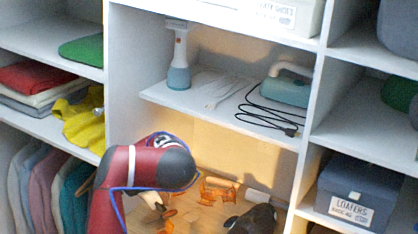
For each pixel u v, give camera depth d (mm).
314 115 1246
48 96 1981
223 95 1765
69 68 1718
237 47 1926
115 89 1614
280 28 1234
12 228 2451
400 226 1331
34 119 1986
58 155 2207
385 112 1430
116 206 1135
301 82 1729
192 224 1886
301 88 1711
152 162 1174
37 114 1973
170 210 1911
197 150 2226
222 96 1762
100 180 1143
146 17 1642
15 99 1990
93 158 1768
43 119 1993
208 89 1810
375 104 1475
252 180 2126
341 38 1236
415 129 1314
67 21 2194
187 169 1190
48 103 1997
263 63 1893
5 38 1939
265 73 1904
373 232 1298
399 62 1112
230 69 1980
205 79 1892
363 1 1363
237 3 1373
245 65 1937
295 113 1692
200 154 2225
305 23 1192
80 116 1950
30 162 2164
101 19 2241
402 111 1431
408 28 1101
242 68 1949
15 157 2185
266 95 1764
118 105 1655
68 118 1920
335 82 1342
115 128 1679
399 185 1303
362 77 1670
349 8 1245
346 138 1265
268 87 1753
